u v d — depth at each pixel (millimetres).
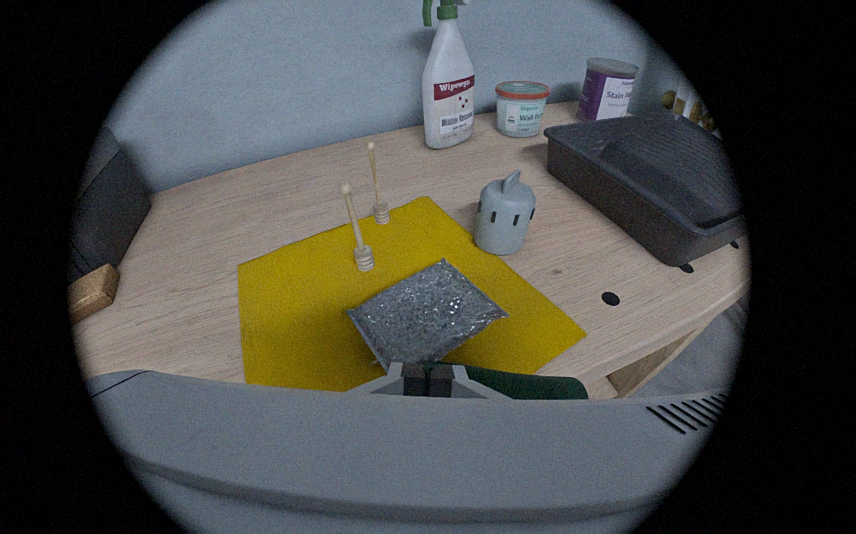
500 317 270
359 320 272
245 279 351
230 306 325
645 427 58
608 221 367
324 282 336
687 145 419
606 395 803
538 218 383
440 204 425
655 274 300
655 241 307
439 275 293
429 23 408
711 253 312
